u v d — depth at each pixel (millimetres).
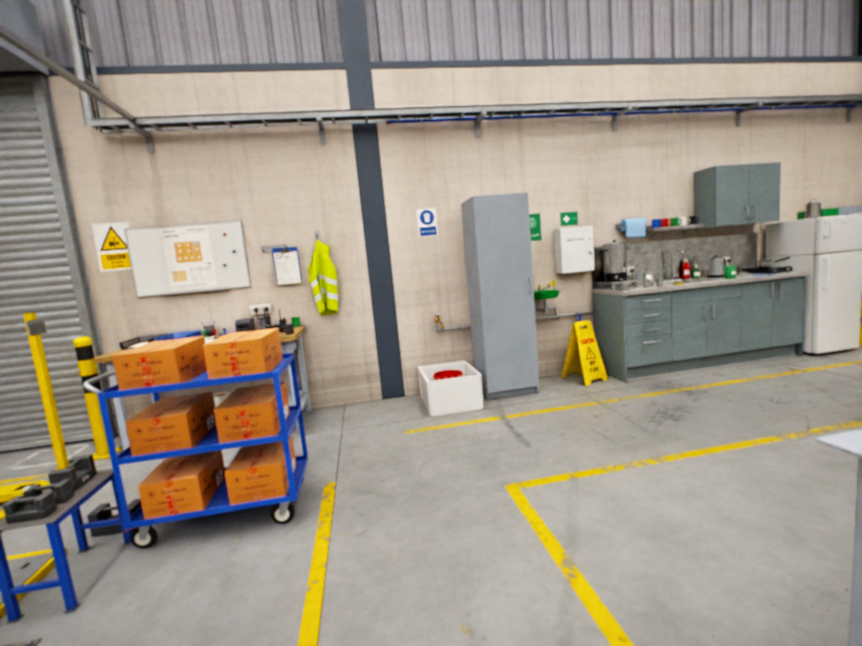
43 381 3192
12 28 3179
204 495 2245
